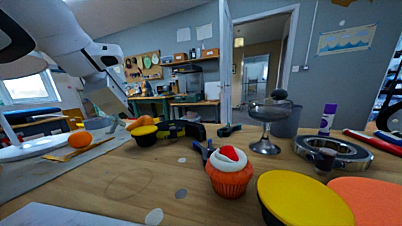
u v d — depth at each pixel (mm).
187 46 2398
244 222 154
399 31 1469
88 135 403
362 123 1848
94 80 297
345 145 268
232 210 169
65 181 248
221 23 1333
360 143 315
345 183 175
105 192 214
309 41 1759
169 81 2528
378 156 260
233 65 4848
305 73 1898
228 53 1764
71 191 222
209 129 489
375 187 166
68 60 241
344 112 1881
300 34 1780
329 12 1616
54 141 421
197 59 2179
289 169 240
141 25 2596
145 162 295
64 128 1370
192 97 2077
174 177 239
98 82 298
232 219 158
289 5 1727
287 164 254
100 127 592
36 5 183
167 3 2015
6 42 188
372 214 134
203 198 190
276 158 277
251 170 177
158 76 2811
